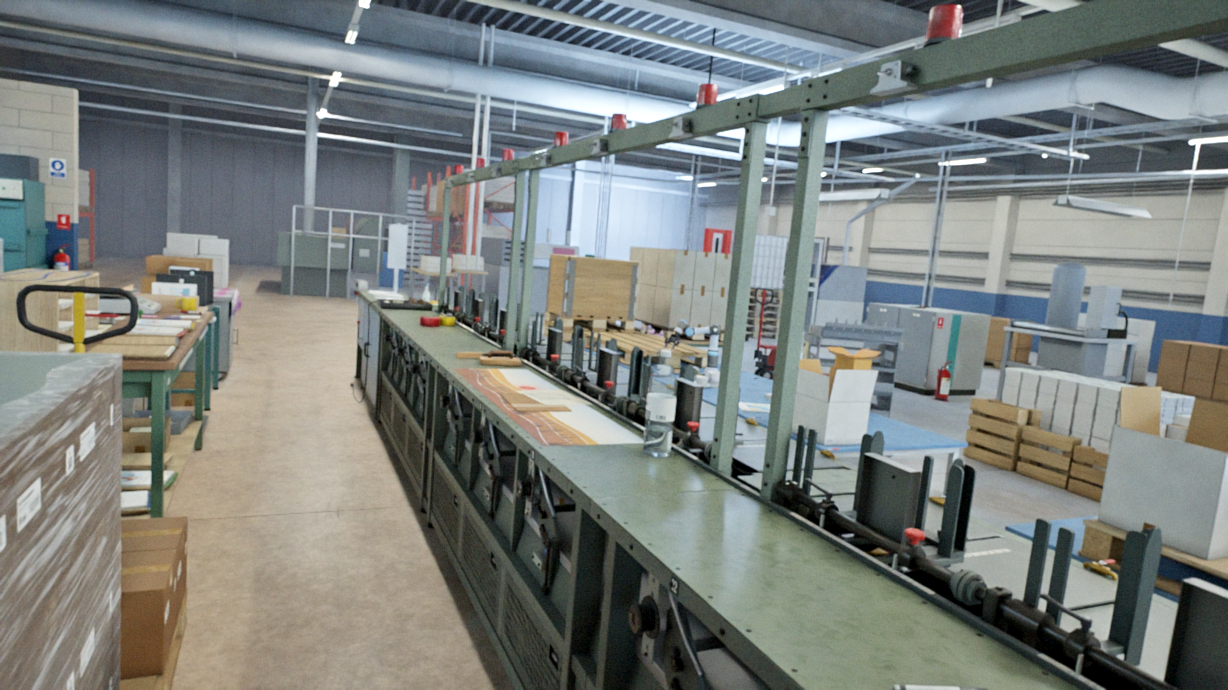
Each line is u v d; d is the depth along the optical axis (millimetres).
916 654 1212
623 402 2769
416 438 4330
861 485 1696
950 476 1542
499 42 12420
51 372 1205
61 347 3015
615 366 2983
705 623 1337
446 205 5807
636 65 13375
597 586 1997
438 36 12017
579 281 7510
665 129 2461
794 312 1838
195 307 4662
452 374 3328
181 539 2537
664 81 13741
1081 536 2950
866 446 1763
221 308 6696
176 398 5819
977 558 1657
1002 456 6122
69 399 1076
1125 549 1222
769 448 1899
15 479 887
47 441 978
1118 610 1229
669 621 1639
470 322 5004
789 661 1157
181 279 6083
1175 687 1070
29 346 2868
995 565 1625
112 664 1418
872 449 1753
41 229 8091
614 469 2093
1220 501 2385
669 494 1916
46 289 2694
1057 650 1407
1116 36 1130
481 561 2907
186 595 2720
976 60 1358
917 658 1200
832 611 1339
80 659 1184
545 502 2408
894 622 1317
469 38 12218
